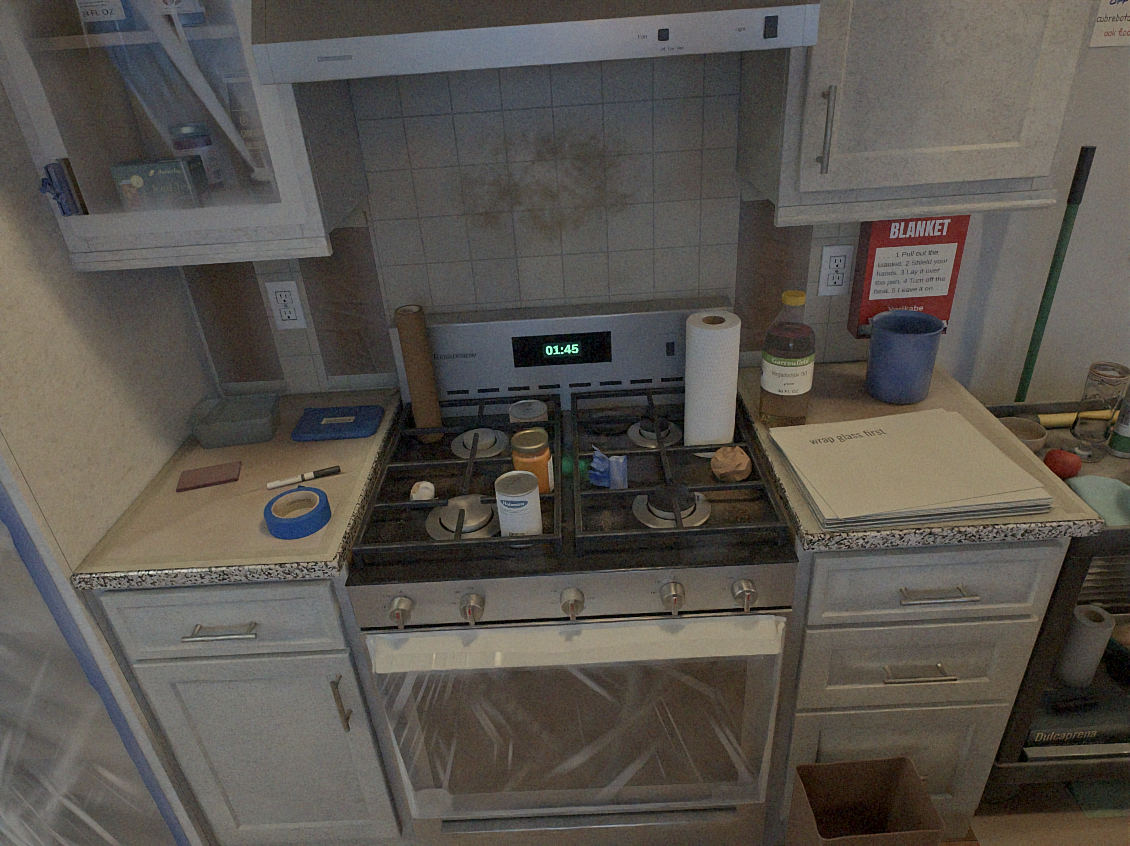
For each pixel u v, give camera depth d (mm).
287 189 1225
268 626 1298
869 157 1189
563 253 1613
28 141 1187
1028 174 1201
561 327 1617
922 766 1501
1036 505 1205
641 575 1233
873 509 1196
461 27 981
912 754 1482
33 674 1266
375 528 1364
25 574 1210
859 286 1612
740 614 1267
